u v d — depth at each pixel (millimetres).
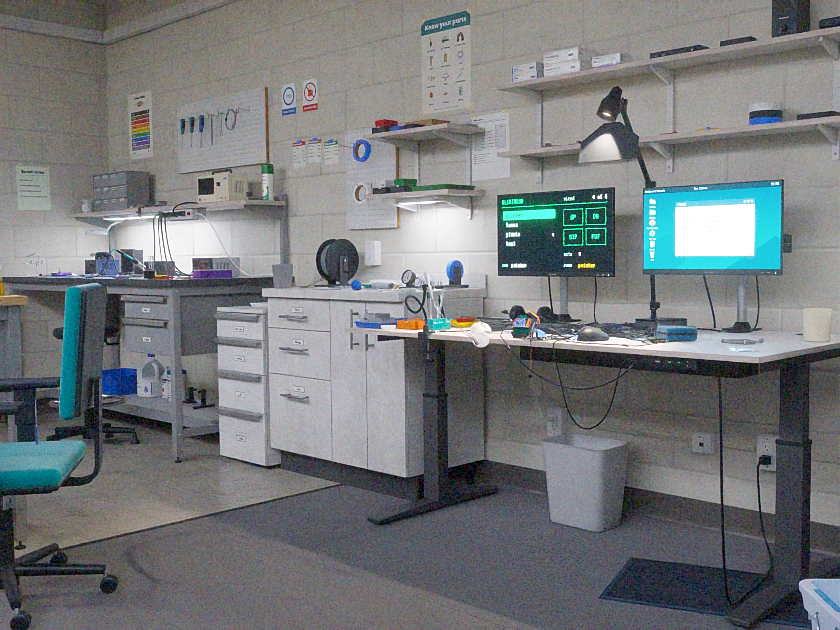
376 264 4611
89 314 2702
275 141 5182
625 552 3219
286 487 4174
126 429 5176
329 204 4888
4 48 5954
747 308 3337
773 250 3011
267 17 5173
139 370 5703
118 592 2881
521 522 3592
